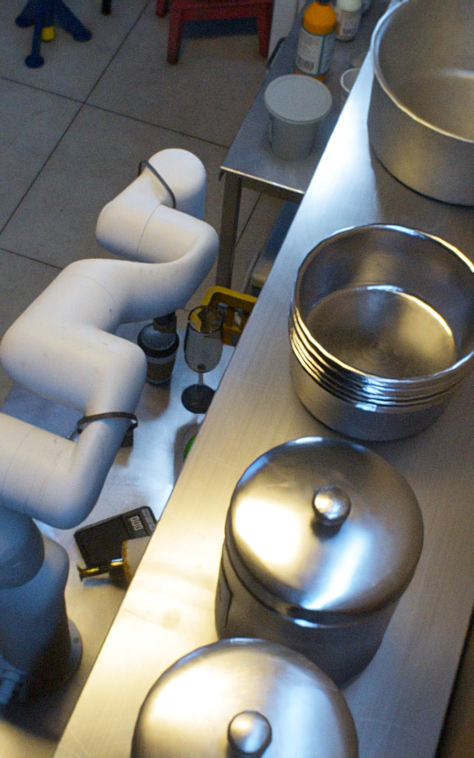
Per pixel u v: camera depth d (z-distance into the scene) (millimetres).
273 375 1018
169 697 666
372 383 900
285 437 983
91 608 1678
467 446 992
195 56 3605
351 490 765
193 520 934
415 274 1012
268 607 742
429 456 984
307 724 662
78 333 1143
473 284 961
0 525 1185
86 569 1677
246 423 988
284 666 681
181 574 907
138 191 1359
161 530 927
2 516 1188
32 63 3515
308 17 2268
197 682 671
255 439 980
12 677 1574
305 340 920
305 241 1107
